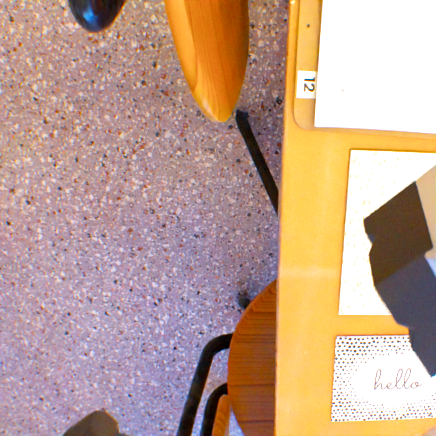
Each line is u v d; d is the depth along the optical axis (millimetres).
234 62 508
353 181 490
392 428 626
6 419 1627
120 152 1287
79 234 1368
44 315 1464
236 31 522
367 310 550
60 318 1473
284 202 495
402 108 461
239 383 1032
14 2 1101
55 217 1341
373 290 540
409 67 447
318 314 549
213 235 1404
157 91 1234
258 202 1376
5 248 1363
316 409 603
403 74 449
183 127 1277
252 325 977
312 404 600
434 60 445
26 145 1250
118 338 1516
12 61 1158
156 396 1617
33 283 1417
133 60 1197
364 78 448
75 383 1577
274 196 1201
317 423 613
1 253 1369
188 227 1388
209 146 1303
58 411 1622
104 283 1436
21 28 1129
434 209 90
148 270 1431
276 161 1335
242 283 1471
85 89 1211
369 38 434
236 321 1521
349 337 563
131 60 1196
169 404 1634
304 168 483
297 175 486
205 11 441
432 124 469
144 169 1311
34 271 1402
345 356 573
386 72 447
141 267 1425
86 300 1455
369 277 534
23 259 1383
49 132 1244
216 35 465
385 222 95
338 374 582
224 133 1293
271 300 958
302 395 593
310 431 617
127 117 1252
